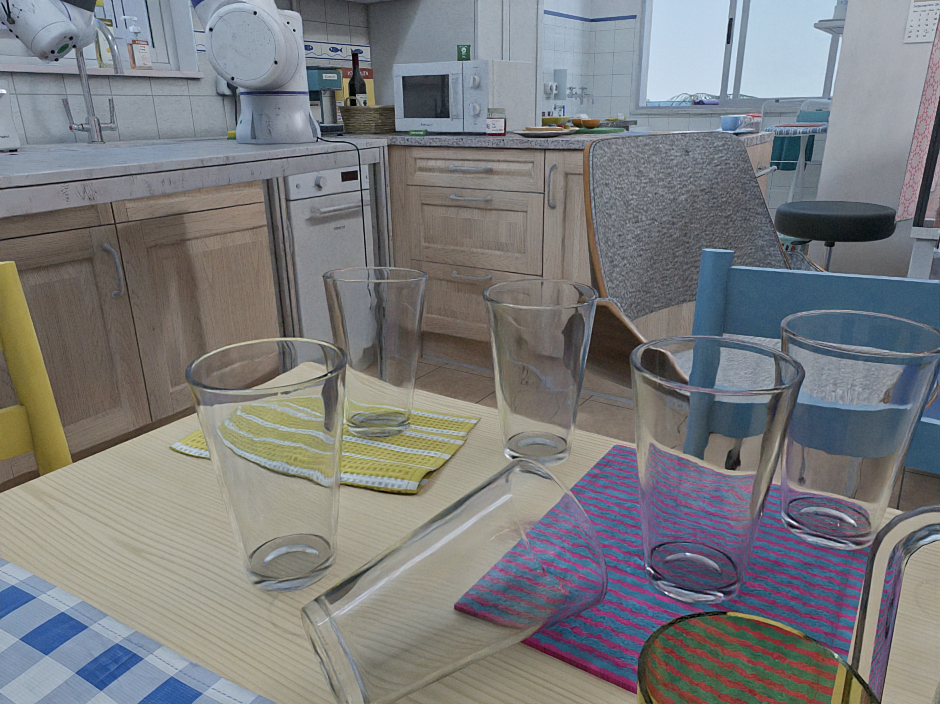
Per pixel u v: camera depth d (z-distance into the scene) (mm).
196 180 1255
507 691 355
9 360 729
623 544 463
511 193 2495
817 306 700
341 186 2547
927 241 1625
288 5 2939
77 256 1826
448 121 2680
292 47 1520
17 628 394
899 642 386
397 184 2763
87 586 439
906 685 358
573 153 2326
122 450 611
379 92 3416
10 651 379
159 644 380
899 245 3267
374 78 3408
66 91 2281
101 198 1087
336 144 1624
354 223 2643
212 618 409
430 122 2725
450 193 2637
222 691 349
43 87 2224
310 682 363
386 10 3262
